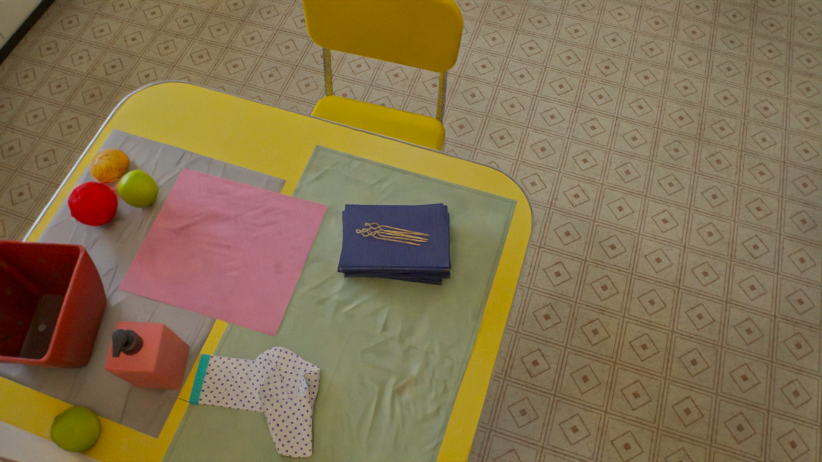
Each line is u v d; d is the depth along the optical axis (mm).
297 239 1126
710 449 1674
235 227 1138
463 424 976
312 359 1023
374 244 1075
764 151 2139
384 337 1041
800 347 1809
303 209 1156
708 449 1674
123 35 2389
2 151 2131
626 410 1724
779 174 2095
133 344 873
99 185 1099
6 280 1004
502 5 2467
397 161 1209
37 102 2233
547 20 2429
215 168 1200
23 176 2083
